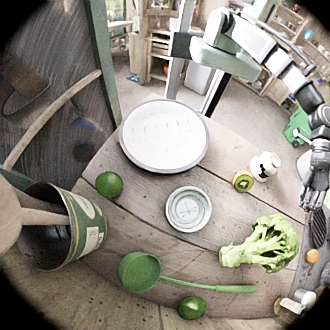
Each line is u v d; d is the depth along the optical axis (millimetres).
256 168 316
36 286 58
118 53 2244
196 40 413
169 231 244
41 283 67
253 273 206
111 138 316
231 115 1668
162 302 166
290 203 305
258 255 169
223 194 294
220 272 209
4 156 116
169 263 212
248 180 272
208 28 328
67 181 355
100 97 340
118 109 438
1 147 106
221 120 1582
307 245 237
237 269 213
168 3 1746
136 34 1162
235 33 277
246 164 340
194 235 246
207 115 1087
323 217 274
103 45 205
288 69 200
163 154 287
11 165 129
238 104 1836
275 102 2299
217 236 249
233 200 290
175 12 1048
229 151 349
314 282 164
